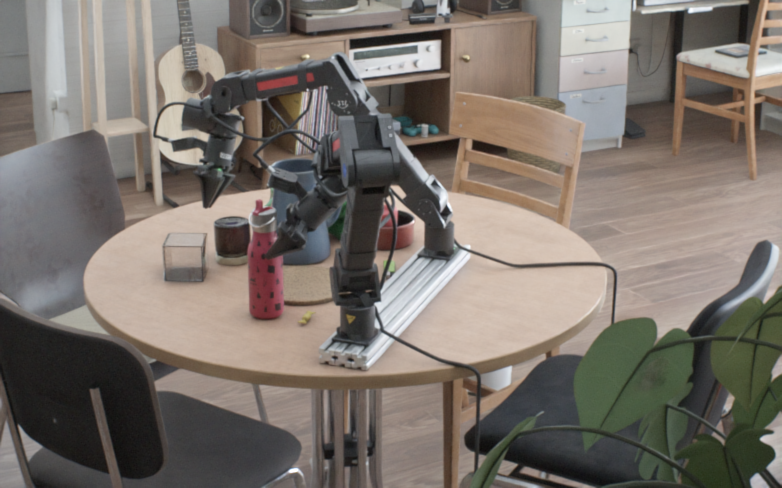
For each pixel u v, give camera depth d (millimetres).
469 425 3786
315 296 2705
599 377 1755
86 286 2772
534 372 3047
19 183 3288
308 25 5539
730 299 2485
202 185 2904
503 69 6020
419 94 6159
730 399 3925
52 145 3373
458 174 3630
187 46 5526
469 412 3306
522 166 3516
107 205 3506
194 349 2494
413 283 2715
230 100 2852
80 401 2417
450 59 5879
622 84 6204
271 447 2720
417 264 2811
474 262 2908
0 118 6754
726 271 4867
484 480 1763
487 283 2798
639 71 7012
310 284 2763
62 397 2445
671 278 4806
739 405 2028
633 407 1797
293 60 5532
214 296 2728
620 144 6312
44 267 3364
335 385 2404
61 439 2504
